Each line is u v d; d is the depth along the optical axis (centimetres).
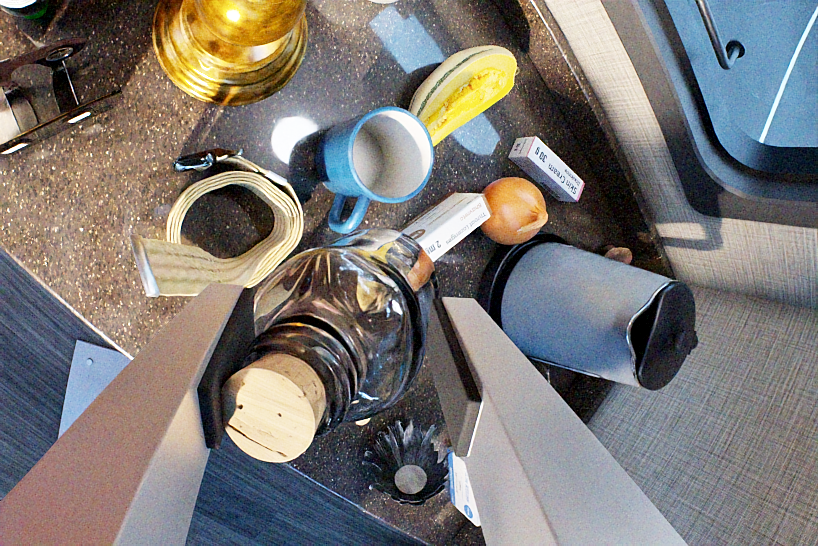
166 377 5.4
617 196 64.5
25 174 31.1
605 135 56.7
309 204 44.7
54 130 30.4
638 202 62.3
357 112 45.4
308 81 42.3
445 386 7.5
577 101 55.4
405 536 179.9
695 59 44.1
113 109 34.1
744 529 40.8
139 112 35.3
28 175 31.3
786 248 48.5
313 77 42.5
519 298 52.6
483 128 53.4
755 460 45.2
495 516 5.2
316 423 6.2
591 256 50.7
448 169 51.9
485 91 48.4
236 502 140.1
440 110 44.8
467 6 49.5
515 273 54.3
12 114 29.6
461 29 49.6
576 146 61.9
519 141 55.3
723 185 49.2
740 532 40.9
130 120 35.0
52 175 32.4
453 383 7.0
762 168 46.8
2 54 28.3
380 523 171.9
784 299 54.8
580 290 46.8
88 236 34.9
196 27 32.2
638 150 56.9
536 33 50.8
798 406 45.4
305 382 6.3
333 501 159.1
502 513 5.0
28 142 28.0
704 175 50.3
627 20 41.6
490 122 53.8
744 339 56.7
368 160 46.3
